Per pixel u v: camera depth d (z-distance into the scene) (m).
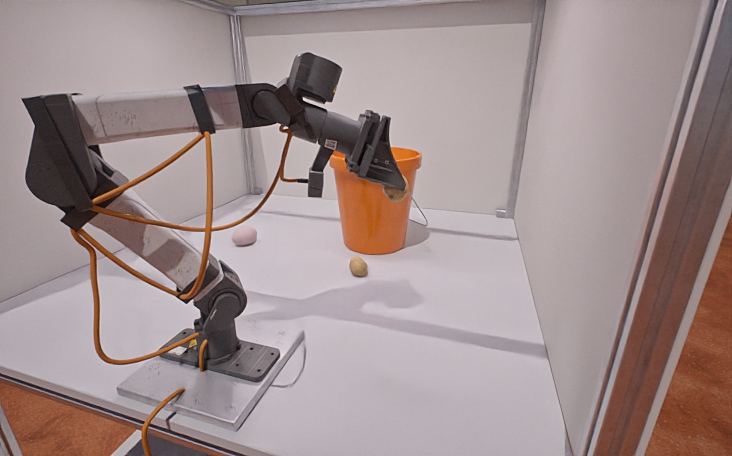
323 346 0.658
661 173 0.258
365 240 1.006
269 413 0.521
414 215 1.355
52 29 0.837
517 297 0.816
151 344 0.663
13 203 0.799
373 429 0.497
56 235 0.890
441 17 1.209
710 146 0.234
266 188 1.632
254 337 0.656
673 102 0.310
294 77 0.520
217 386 0.547
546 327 0.667
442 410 0.526
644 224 0.275
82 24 0.898
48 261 0.879
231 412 0.503
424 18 1.225
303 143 1.507
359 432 0.492
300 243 1.105
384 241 1.007
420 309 0.771
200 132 0.513
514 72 1.195
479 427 0.500
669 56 0.325
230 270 0.595
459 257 1.012
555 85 0.817
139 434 1.151
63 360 0.624
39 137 0.388
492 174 1.318
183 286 0.523
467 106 1.271
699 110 0.225
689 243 0.250
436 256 1.018
